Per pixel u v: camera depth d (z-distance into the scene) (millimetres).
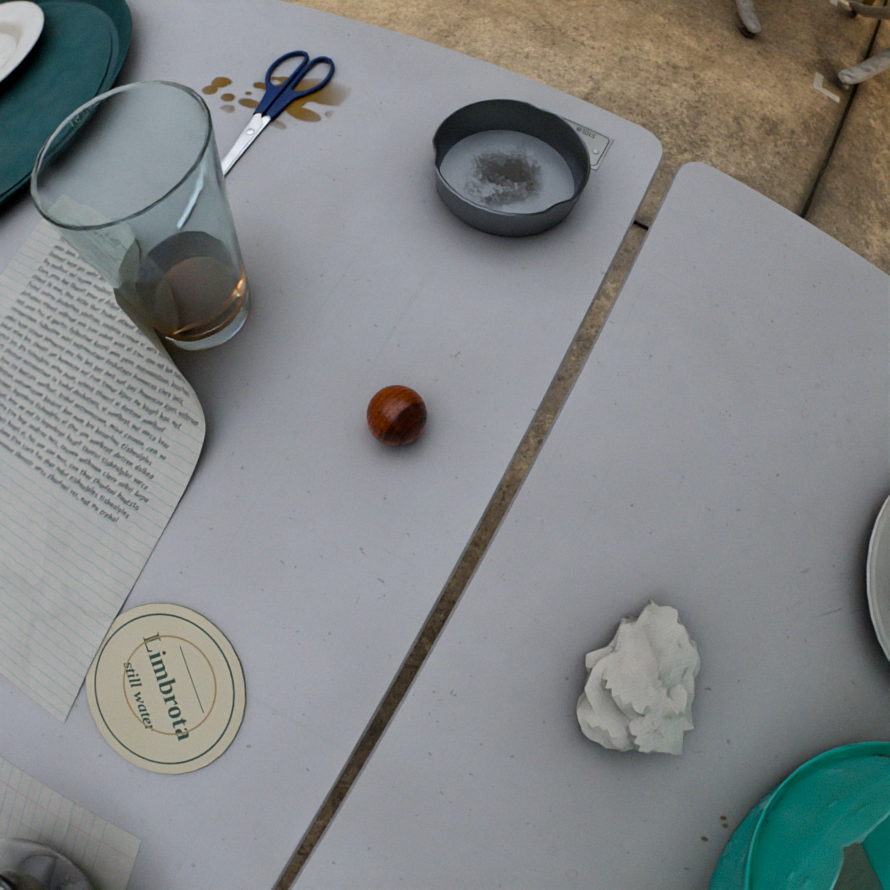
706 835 325
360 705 346
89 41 475
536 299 409
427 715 345
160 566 364
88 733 337
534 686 349
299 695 347
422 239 419
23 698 341
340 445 383
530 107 417
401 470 380
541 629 357
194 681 346
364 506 374
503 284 411
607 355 399
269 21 480
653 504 376
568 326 404
